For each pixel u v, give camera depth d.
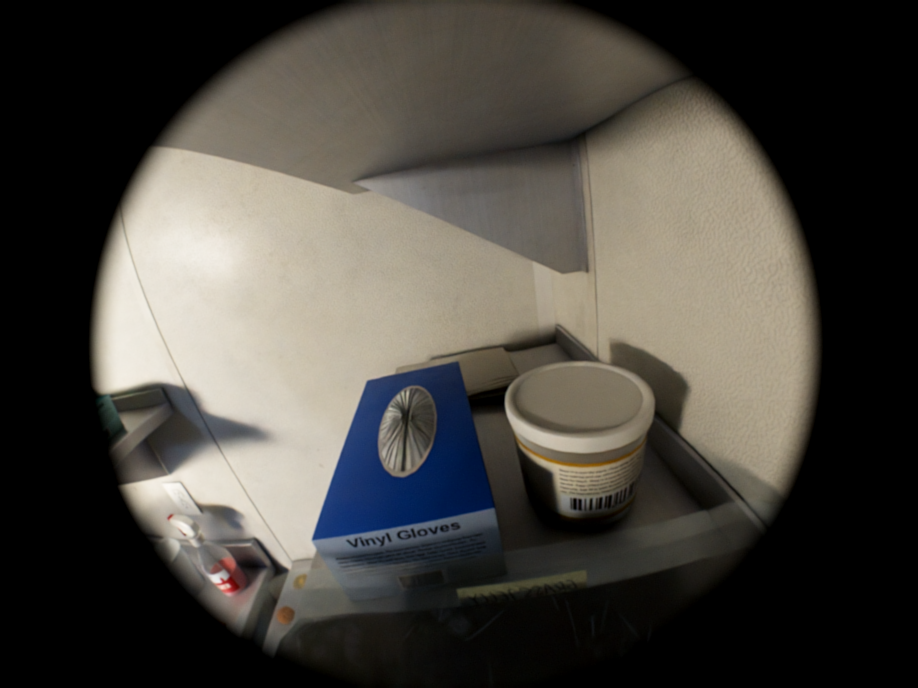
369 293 0.562
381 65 0.118
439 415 0.298
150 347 0.578
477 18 0.095
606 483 0.215
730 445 0.204
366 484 0.230
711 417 0.222
